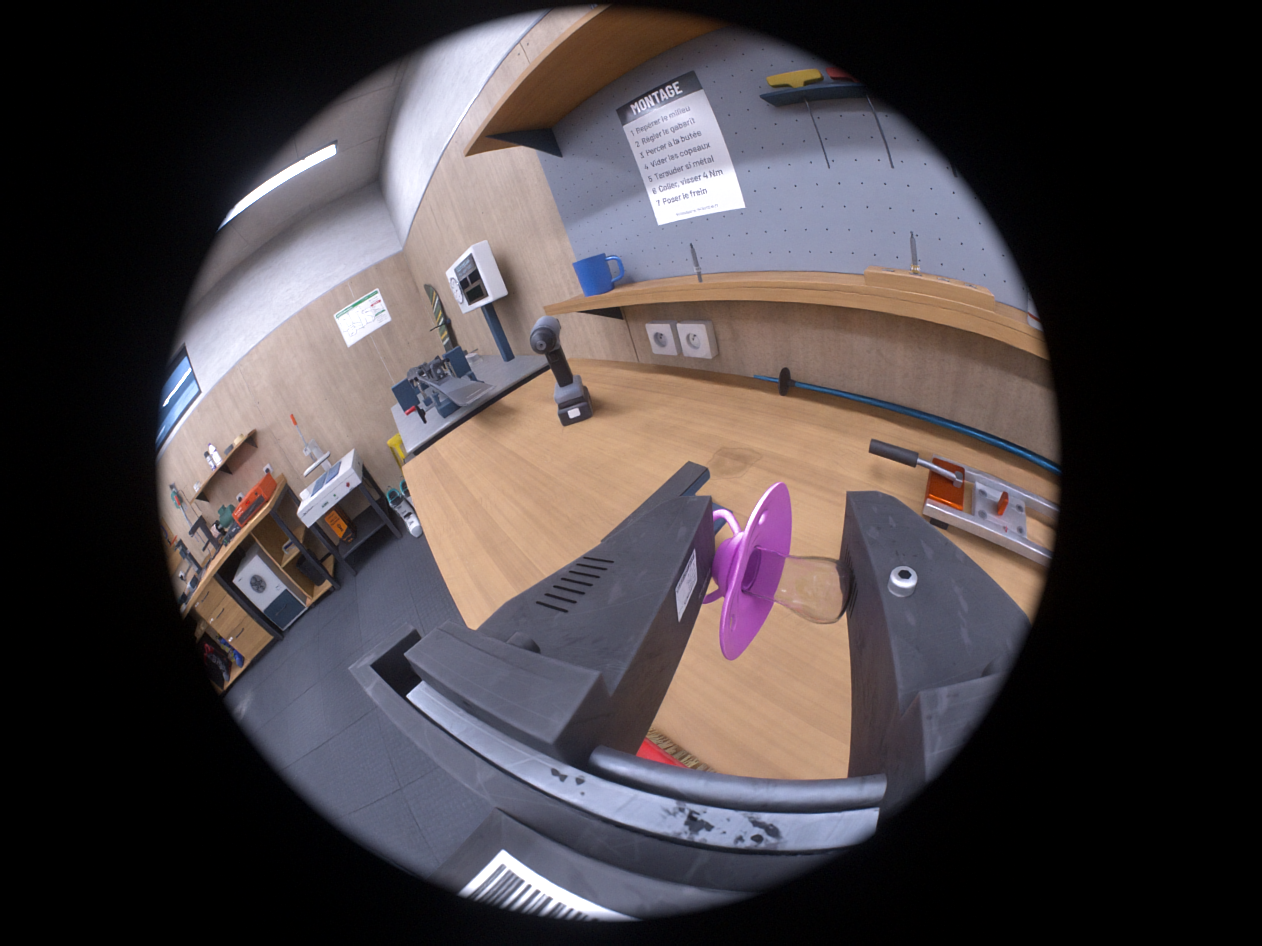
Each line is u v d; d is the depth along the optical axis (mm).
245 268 1171
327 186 1238
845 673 207
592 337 1033
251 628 1381
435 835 568
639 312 817
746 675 248
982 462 276
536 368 1165
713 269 570
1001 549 183
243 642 1299
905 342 369
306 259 1576
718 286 437
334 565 2284
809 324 503
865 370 461
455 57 444
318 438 2121
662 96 349
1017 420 229
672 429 608
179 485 1076
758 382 651
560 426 760
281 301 1553
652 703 57
